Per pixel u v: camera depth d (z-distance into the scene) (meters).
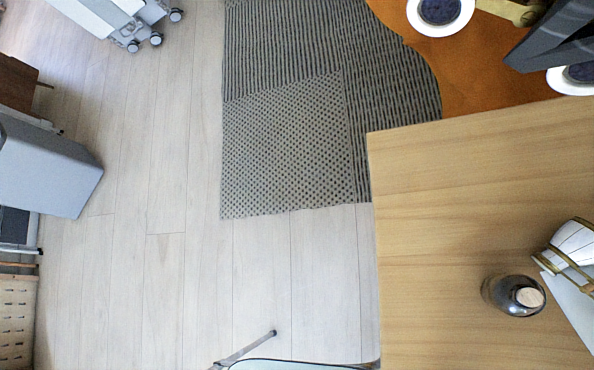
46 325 1.923
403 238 0.378
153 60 1.890
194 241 1.461
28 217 2.031
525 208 0.317
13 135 1.442
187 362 1.350
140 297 1.558
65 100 2.349
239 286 1.303
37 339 1.949
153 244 1.583
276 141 1.346
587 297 0.279
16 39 3.309
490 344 0.308
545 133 0.320
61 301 1.883
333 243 1.149
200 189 1.504
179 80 1.732
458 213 0.351
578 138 0.305
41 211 1.732
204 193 1.487
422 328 0.345
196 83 1.661
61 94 2.407
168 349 1.414
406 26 0.692
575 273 0.286
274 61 1.434
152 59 1.897
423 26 0.132
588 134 0.302
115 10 1.574
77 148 1.906
